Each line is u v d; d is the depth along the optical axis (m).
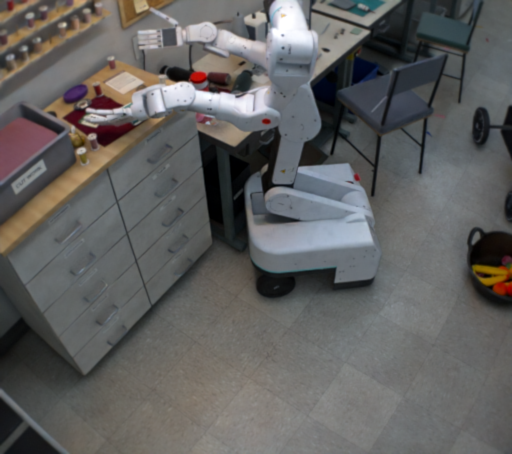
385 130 2.529
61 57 1.829
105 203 1.747
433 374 2.187
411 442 1.992
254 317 2.407
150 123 1.754
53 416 2.090
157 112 1.605
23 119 1.618
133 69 1.988
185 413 2.112
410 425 2.042
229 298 2.477
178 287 2.522
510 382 2.129
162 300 2.476
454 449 1.955
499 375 2.157
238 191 2.693
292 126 1.843
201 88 1.976
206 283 2.534
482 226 2.722
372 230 2.316
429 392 2.133
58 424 2.067
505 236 2.510
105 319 2.067
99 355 2.147
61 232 1.621
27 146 1.523
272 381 2.201
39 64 1.756
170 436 2.045
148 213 1.998
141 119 1.641
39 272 1.612
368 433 2.031
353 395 2.145
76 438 2.029
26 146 1.524
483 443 1.957
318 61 2.415
